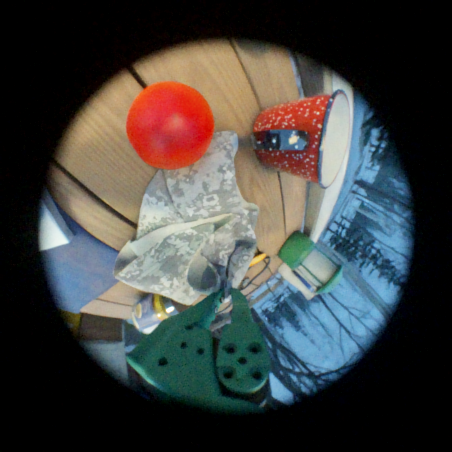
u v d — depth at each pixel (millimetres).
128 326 1711
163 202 81
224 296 100
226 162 71
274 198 176
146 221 91
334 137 71
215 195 78
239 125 85
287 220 249
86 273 75
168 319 51
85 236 62
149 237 88
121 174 63
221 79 51
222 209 99
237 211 118
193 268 102
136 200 81
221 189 76
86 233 62
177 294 115
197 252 102
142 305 121
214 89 55
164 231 98
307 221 307
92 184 51
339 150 74
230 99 66
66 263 54
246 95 67
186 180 73
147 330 108
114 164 55
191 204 82
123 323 1536
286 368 2250
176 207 84
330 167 89
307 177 80
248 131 93
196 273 105
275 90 70
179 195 77
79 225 55
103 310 116
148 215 88
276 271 527
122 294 125
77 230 55
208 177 71
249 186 137
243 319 56
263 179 141
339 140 68
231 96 64
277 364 2383
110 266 92
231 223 110
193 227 109
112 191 65
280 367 2279
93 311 103
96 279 86
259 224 195
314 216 262
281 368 2245
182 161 55
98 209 63
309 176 76
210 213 101
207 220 110
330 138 75
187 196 77
